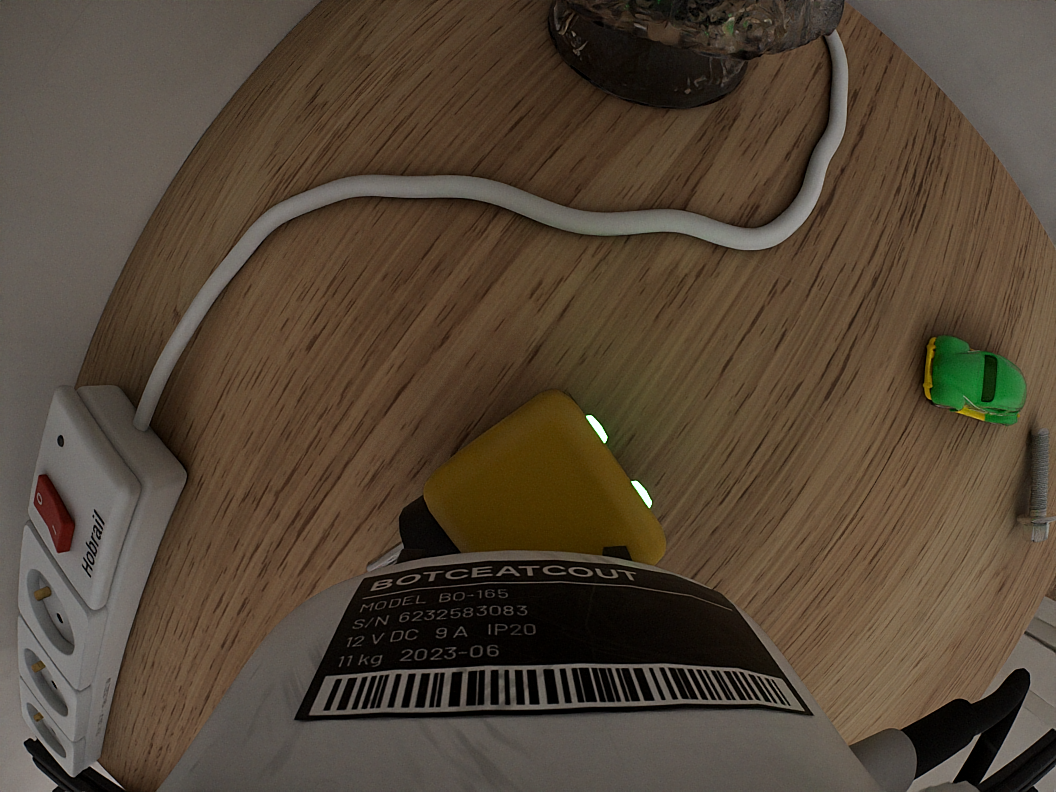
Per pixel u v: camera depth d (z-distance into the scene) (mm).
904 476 135
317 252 149
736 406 140
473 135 144
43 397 144
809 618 139
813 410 138
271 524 153
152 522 139
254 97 149
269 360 151
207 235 152
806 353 137
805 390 138
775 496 139
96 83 90
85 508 117
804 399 138
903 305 133
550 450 96
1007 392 103
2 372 114
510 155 143
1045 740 110
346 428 149
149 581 159
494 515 98
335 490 150
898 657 135
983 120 146
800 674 139
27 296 113
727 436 140
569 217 135
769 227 131
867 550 137
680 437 141
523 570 51
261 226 143
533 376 144
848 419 136
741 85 136
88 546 117
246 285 151
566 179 142
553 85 141
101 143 109
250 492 153
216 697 159
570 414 97
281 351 150
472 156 144
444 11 143
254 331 151
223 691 158
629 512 96
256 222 143
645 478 143
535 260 143
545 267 143
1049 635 506
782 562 140
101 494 116
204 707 160
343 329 148
